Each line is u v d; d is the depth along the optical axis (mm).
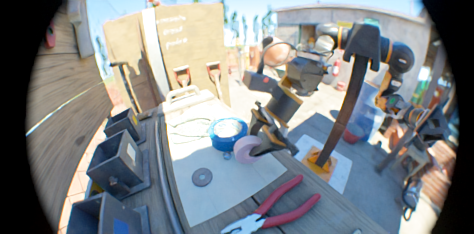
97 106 273
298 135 1583
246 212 190
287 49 2040
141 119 473
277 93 190
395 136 1144
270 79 165
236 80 3849
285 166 269
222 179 250
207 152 316
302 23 3192
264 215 183
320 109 2145
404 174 667
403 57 134
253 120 271
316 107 2214
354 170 1000
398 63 160
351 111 392
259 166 274
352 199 752
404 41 863
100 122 280
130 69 587
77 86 158
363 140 1338
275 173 255
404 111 155
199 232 156
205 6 651
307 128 1693
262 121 250
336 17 2158
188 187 231
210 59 921
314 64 168
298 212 166
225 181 246
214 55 922
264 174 255
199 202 205
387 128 1232
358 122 1354
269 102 217
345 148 1288
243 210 194
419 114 92
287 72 206
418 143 468
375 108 1049
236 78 4063
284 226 161
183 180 245
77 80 156
